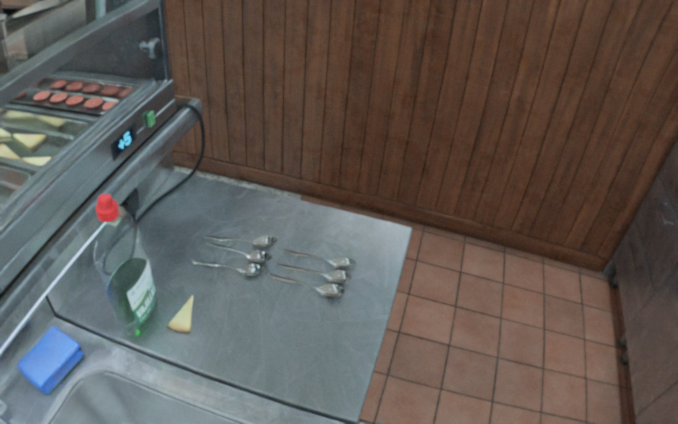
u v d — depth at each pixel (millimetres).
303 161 2285
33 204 590
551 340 1798
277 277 870
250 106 2177
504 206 2060
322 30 1824
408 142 2030
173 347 760
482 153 1935
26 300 594
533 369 1702
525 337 1812
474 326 1856
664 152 1591
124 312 715
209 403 698
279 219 984
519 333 1827
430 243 2190
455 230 2233
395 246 937
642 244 1685
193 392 708
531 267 2094
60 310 799
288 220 982
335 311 822
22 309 589
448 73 1764
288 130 2198
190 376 723
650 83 1455
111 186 740
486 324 1862
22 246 585
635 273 1690
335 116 2069
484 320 1877
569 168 1818
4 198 655
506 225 2120
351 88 1955
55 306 787
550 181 1895
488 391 1641
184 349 758
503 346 1784
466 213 2159
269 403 696
